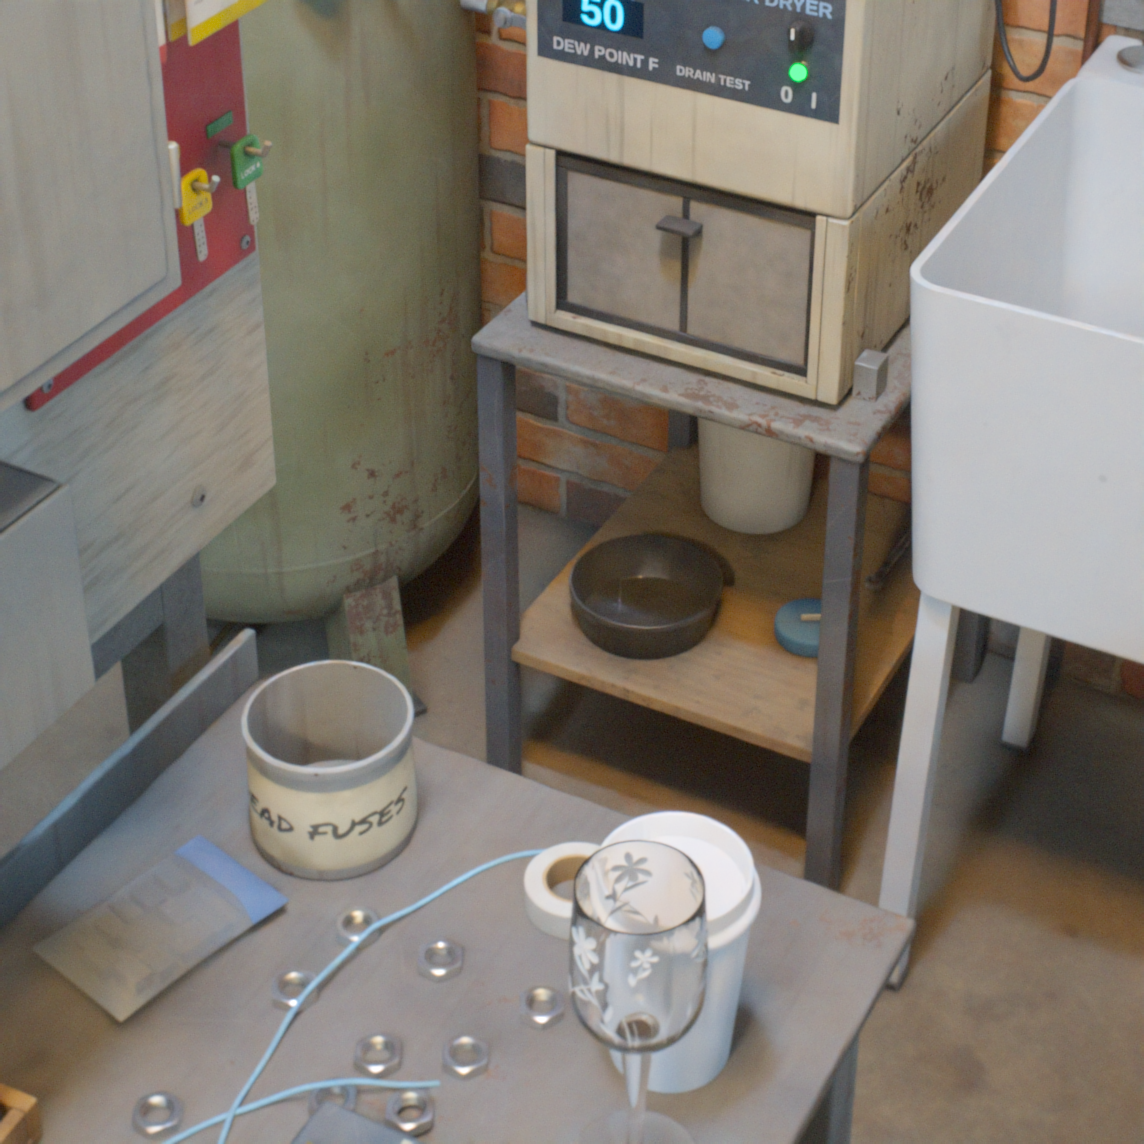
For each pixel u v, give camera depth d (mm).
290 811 1346
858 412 2254
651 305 2305
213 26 1254
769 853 2599
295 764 1439
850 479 2227
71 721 2775
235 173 1339
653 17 2141
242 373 1443
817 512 2789
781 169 2151
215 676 1476
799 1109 1229
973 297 1973
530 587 3014
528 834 1405
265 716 1400
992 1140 2263
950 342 2004
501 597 2515
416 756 1464
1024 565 2087
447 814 1419
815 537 2745
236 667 1497
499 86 2872
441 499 2740
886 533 2754
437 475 2717
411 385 2623
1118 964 2463
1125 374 1937
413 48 2439
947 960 2465
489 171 2938
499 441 2416
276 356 2514
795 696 2494
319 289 2491
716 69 2135
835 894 1365
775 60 2102
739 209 2202
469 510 2825
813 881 2486
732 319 2267
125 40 1016
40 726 1154
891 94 2166
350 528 2654
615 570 2655
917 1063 2344
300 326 2504
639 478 3048
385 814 1362
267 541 2630
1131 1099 2308
